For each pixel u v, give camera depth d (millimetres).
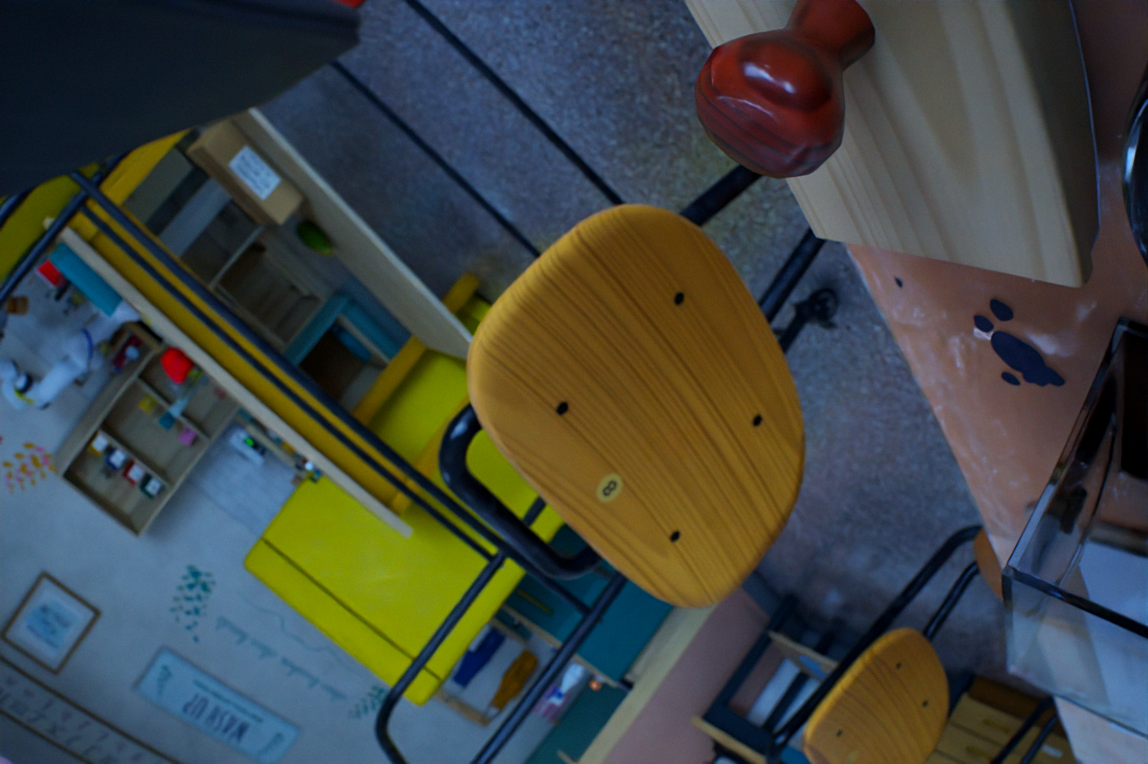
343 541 3148
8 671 4559
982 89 140
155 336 4316
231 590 5381
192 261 4363
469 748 6698
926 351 283
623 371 654
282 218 2520
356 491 2493
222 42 53
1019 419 276
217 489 5219
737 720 3914
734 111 139
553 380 615
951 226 176
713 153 1681
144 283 2099
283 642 5649
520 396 602
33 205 2483
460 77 2050
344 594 3102
